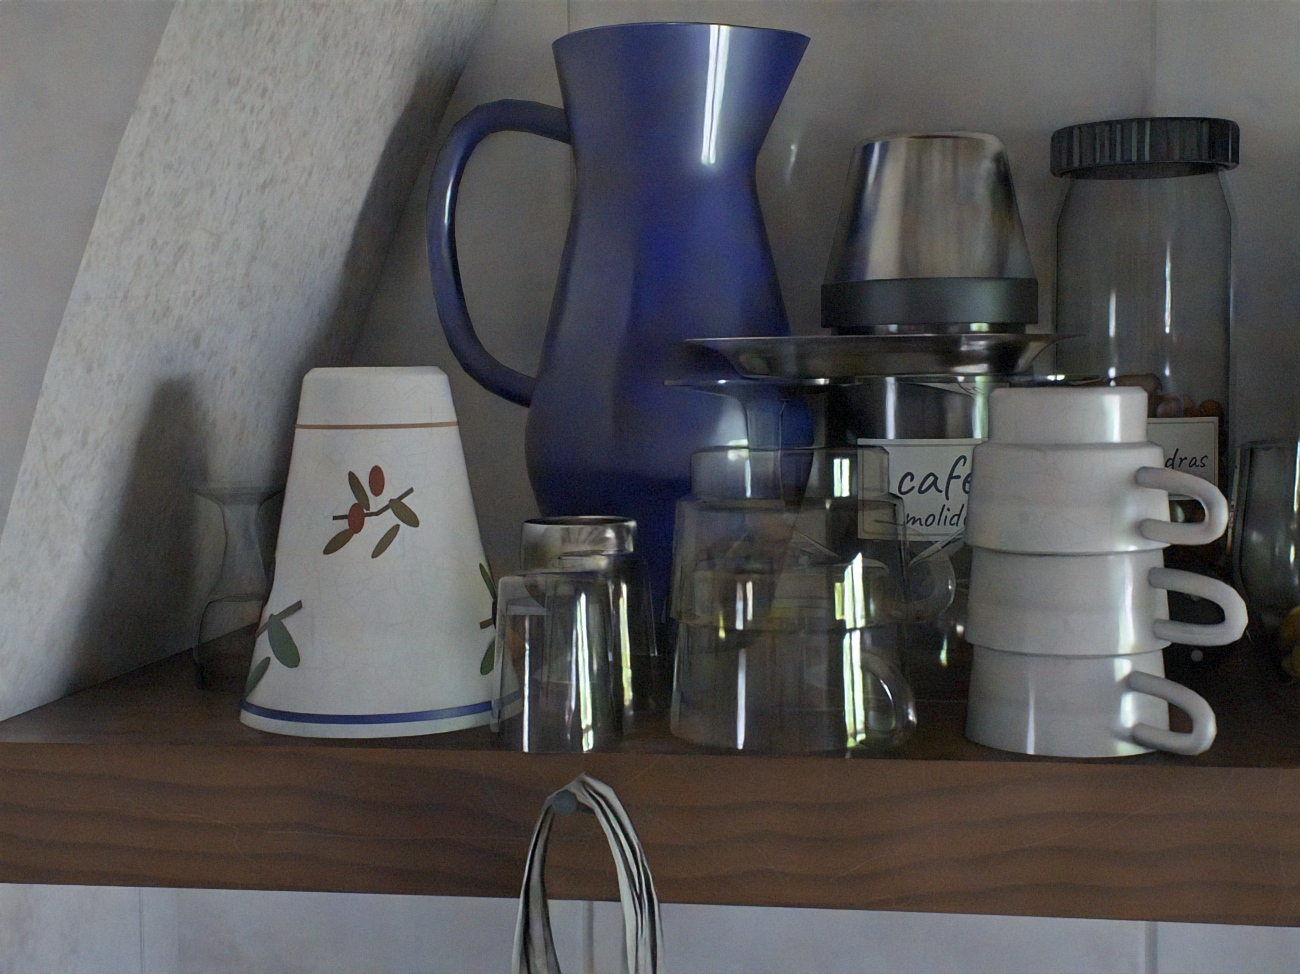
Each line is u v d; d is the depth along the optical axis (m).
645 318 0.691
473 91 0.823
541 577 0.645
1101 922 0.805
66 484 0.593
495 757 0.541
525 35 0.817
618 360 0.692
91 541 0.626
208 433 0.699
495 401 0.831
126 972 0.820
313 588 0.575
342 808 0.548
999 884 0.520
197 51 0.567
